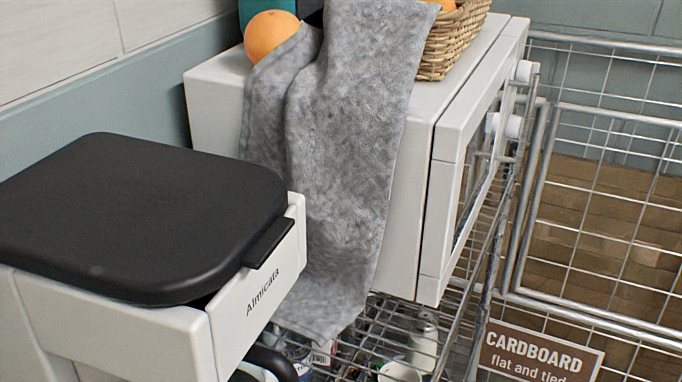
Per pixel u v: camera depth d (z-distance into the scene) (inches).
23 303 16.30
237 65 29.06
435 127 23.84
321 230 27.42
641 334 50.31
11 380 18.94
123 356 15.63
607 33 57.53
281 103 26.13
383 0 25.34
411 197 26.04
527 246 50.77
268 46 26.29
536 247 64.94
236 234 15.65
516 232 50.34
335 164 26.00
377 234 26.86
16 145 22.10
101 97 25.43
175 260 14.69
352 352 59.77
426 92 26.36
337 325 27.99
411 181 25.61
